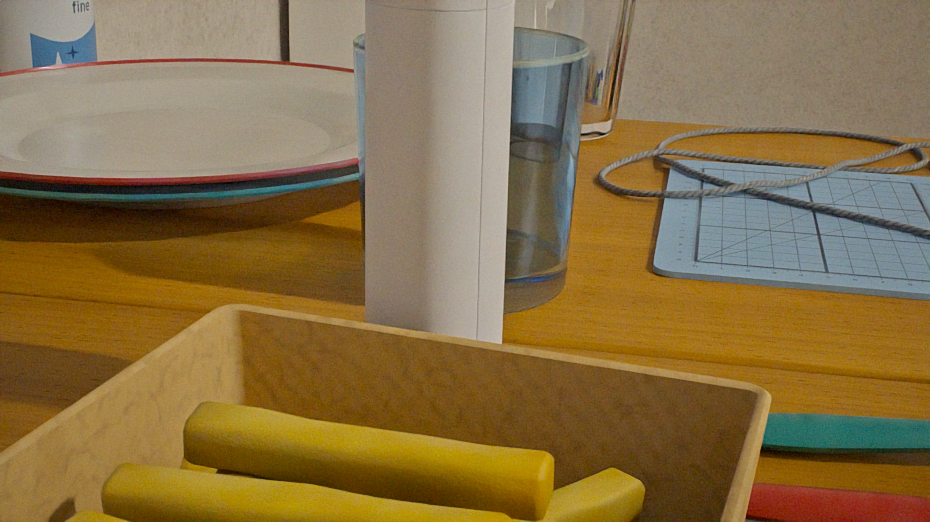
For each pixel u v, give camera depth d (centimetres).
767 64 245.9
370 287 33.8
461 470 23.0
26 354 40.6
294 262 49.7
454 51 30.5
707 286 48.1
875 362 41.5
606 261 50.6
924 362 41.6
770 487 31.9
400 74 31.1
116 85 70.3
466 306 32.9
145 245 51.2
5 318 43.5
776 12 242.6
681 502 29.8
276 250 51.0
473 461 23.0
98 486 27.7
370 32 31.7
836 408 38.1
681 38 247.6
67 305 44.7
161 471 22.4
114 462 28.2
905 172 65.2
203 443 24.4
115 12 101.1
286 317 32.3
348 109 66.8
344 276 48.3
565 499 25.9
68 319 43.5
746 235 53.4
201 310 44.9
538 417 30.5
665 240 52.5
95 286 46.6
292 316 32.2
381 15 31.1
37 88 68.1
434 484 23.2
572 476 30.6
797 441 34.8
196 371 31.3
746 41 245.3
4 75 69.5
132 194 51.2
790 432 34.9
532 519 22.8
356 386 32.0
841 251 51.6
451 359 31.0
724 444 29.1
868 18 239.6
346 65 138.9
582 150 68.2
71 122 65.9
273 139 63.3
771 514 31.2
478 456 23.2
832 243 52.6
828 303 46.6
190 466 28.9
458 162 31.5
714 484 29.4
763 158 67.4
